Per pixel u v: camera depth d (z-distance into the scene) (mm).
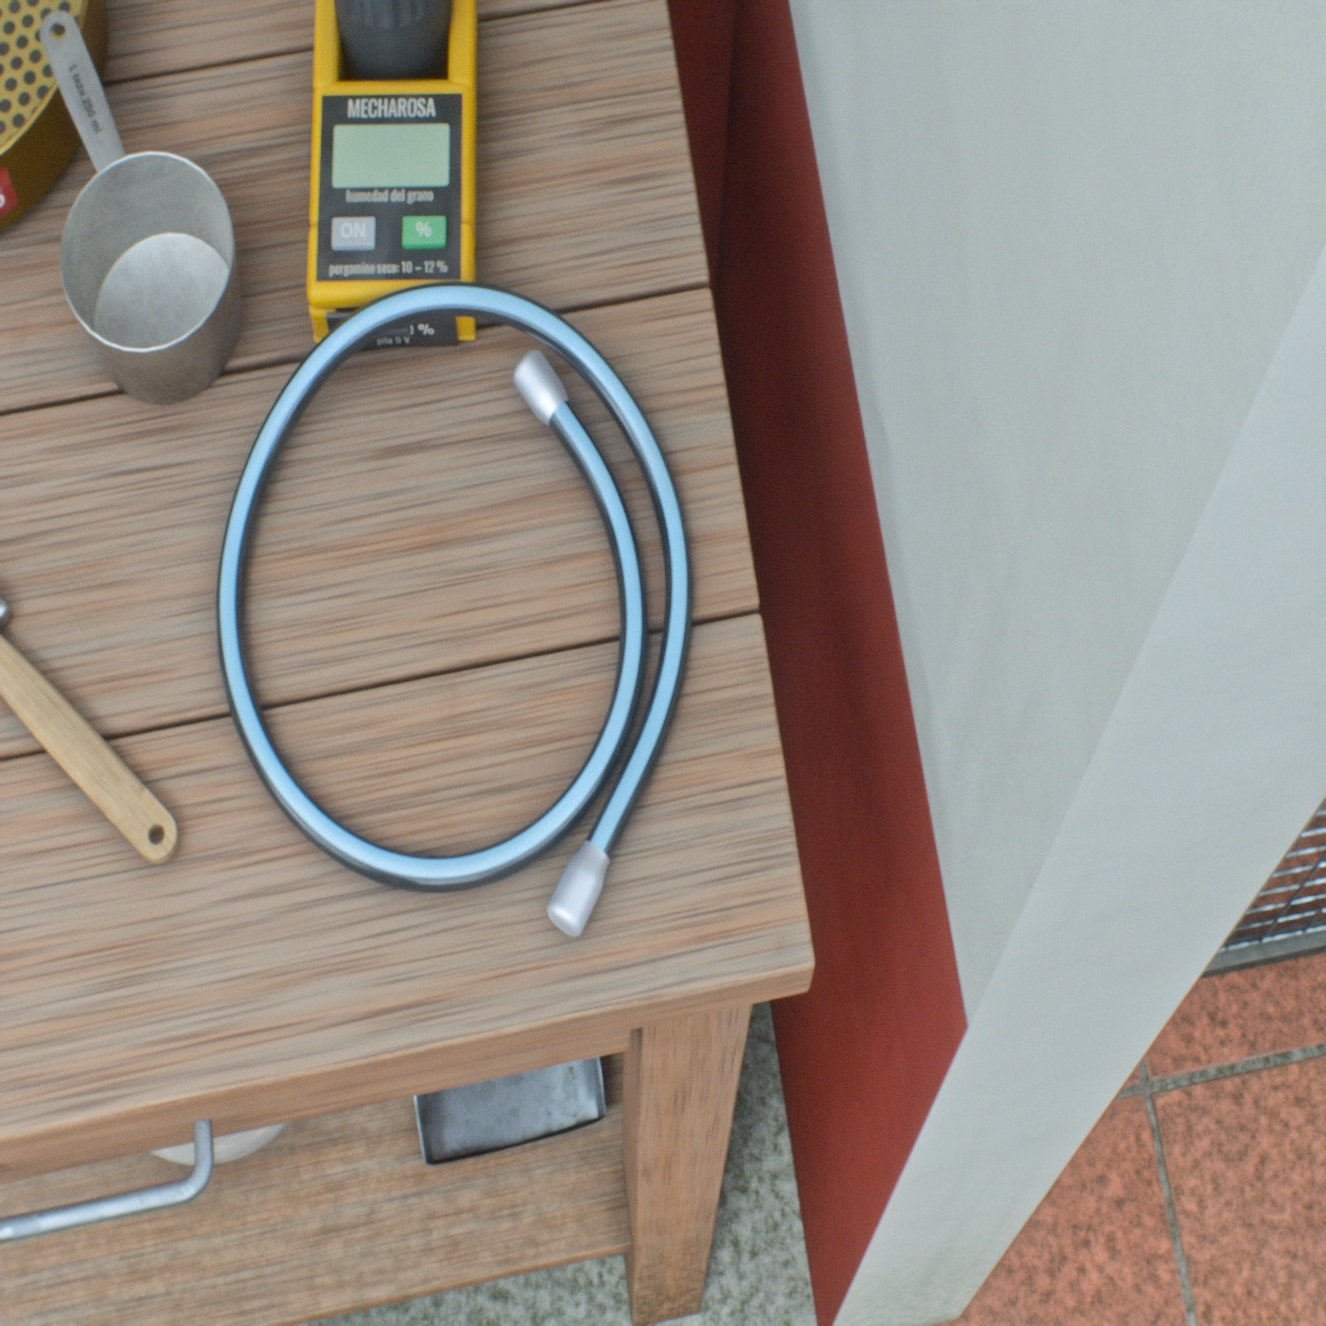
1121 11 650
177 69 1131
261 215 1102
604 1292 1791
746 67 1402
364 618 1036
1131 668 714
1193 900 944
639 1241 1506
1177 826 856
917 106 933
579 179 1114
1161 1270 1809
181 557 1043
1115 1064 1165
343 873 996
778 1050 1843
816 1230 1718
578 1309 1786
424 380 1076
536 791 1011
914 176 954
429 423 1069
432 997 979
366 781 1010
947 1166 1292
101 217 1062
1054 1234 1816
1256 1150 1841
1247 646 717
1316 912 1806
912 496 1035
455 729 1019
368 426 1068
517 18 1143
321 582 1041
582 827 1006
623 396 1053
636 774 999
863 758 1249
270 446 1042
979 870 979
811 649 1402
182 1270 1550
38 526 1047
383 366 1078
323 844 988
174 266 1090
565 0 1149
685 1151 1320
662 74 1135
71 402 1073
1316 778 842
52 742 1000
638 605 1027
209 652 1029
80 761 996
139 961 981
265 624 1034
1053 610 803
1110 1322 1795
